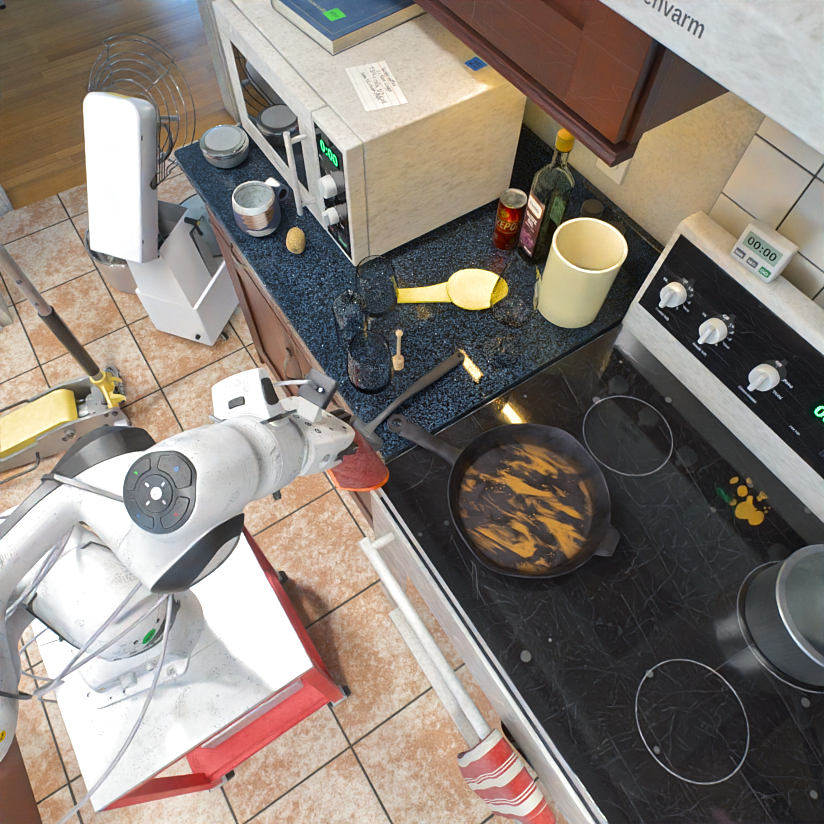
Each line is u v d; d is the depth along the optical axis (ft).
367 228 3.911
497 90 3.617
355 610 5.987
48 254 8.192
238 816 5.171
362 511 5.999
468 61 3.691
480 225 4.385
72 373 7.288
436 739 5.454
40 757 5.372
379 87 3.564
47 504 1.875
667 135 3.454
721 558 3.227
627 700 2.897
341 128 3.399
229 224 4.377
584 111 2.456
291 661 3.402
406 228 4.110
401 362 3.718
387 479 3.236
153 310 6.999
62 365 7.341
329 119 3.435
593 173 4.086
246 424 1.996
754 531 3.299
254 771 5.329
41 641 3.446
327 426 2.404
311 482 6.631
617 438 3.564
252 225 4.146
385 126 3.399
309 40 3.790
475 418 3.623
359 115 3.444
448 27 2.915
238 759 4.795
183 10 11.019
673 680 2.940
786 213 3.052
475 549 3.147
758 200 3.145
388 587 3.554
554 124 4.177
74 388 6.725
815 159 2.810
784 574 2.848
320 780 5.299
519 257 4.240
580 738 2.819
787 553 3.242
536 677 2.943
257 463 1.891
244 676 3.363
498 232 4.155
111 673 3.136
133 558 1.858
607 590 3.144
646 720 2.857
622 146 2.449
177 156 4.724
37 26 10.752
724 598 3.127
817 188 2.865
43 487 1.892
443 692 5.015
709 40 1.403
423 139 3.579
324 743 5.435
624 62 2.186
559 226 3.642
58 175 8.903
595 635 3.037
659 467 3.477
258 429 1.996
